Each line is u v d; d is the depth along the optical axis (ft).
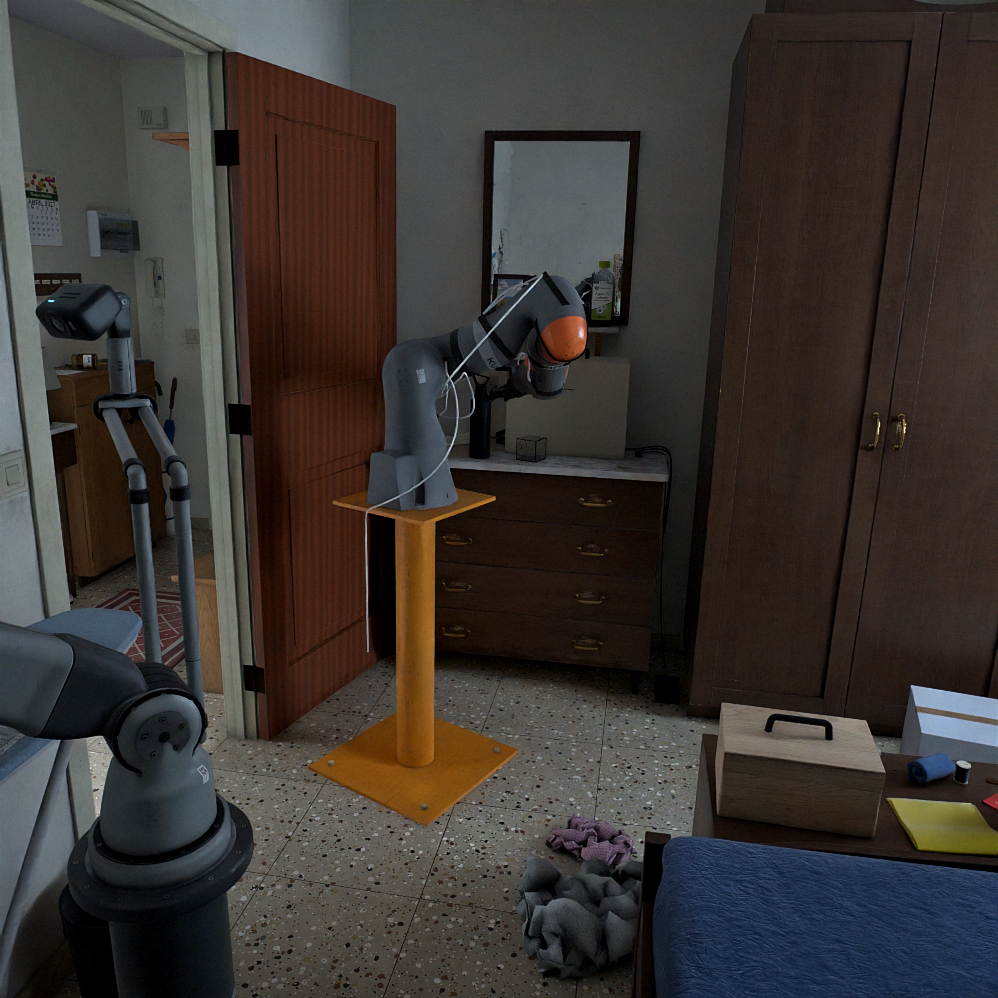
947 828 5.348
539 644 9.933
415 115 10.129
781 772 5.323
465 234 10.382
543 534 9.580
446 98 10.018
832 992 3.813
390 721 9.239
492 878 6.935
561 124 9.866
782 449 8.464
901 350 8.006
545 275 7.064
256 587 8.386
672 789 8.208
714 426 8.676
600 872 6.670
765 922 4.233
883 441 8.246
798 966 3.959
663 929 4.556
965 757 7.350
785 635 8.945
